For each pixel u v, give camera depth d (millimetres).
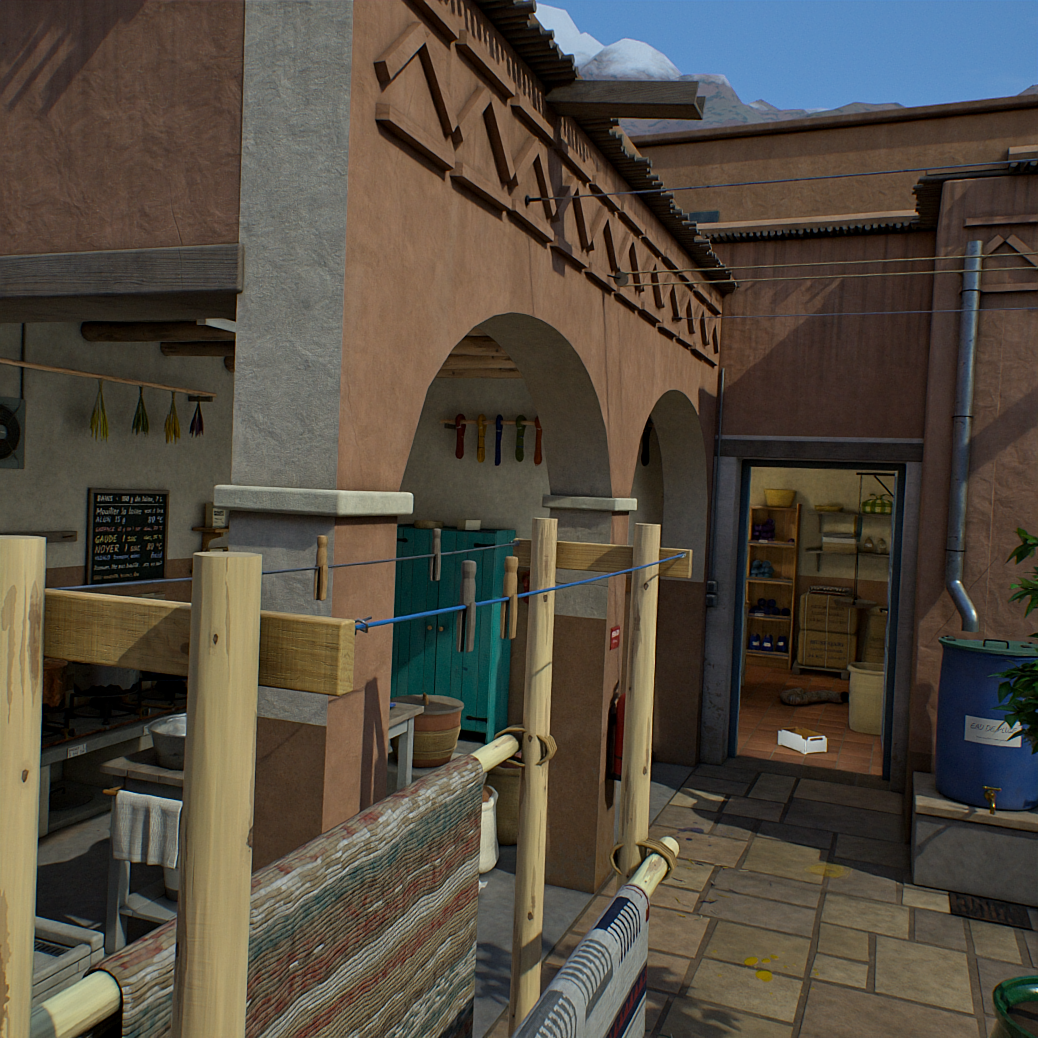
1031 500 5078
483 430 7177
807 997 3634
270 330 2318
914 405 6201
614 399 4343
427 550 7050
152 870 4513
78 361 5722
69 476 5704
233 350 6128
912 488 6210
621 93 3262
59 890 4270
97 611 865
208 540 6767
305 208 2279
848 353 6343
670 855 2016
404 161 2477
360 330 2318
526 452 7170
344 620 785
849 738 7611
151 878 4425
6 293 2606
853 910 4418
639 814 2028
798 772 6594
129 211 2471
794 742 7170
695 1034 3346
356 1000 1506
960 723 4748
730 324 6617
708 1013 3485
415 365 2585
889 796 6157
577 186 3641
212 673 750
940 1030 3460
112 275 2476
